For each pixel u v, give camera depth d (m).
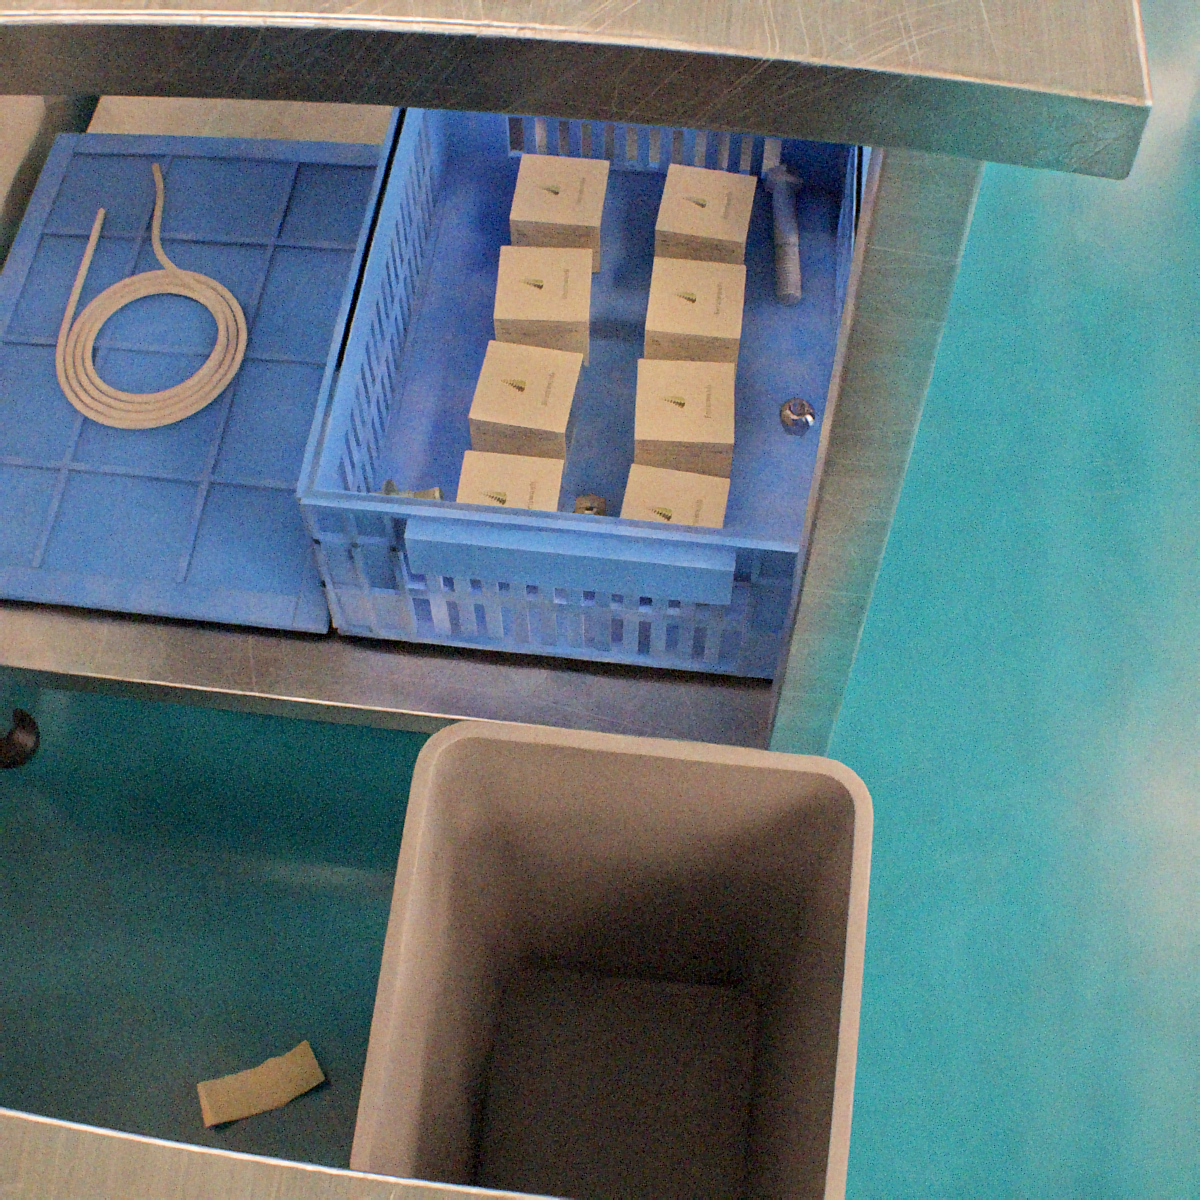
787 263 1.210
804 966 0.977
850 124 0.532
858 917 0.840
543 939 1.137
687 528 0.952
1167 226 1.502
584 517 0.955
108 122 1.327
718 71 0.519
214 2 0.523
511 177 1.272
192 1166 0.379
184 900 1.218
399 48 0.525
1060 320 1.450
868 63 0.509
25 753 1.260
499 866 1.032
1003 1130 1.137
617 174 1.273
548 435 1.111
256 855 1.234
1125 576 1.335
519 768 0.912
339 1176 0.378
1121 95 0.504
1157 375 1.425
